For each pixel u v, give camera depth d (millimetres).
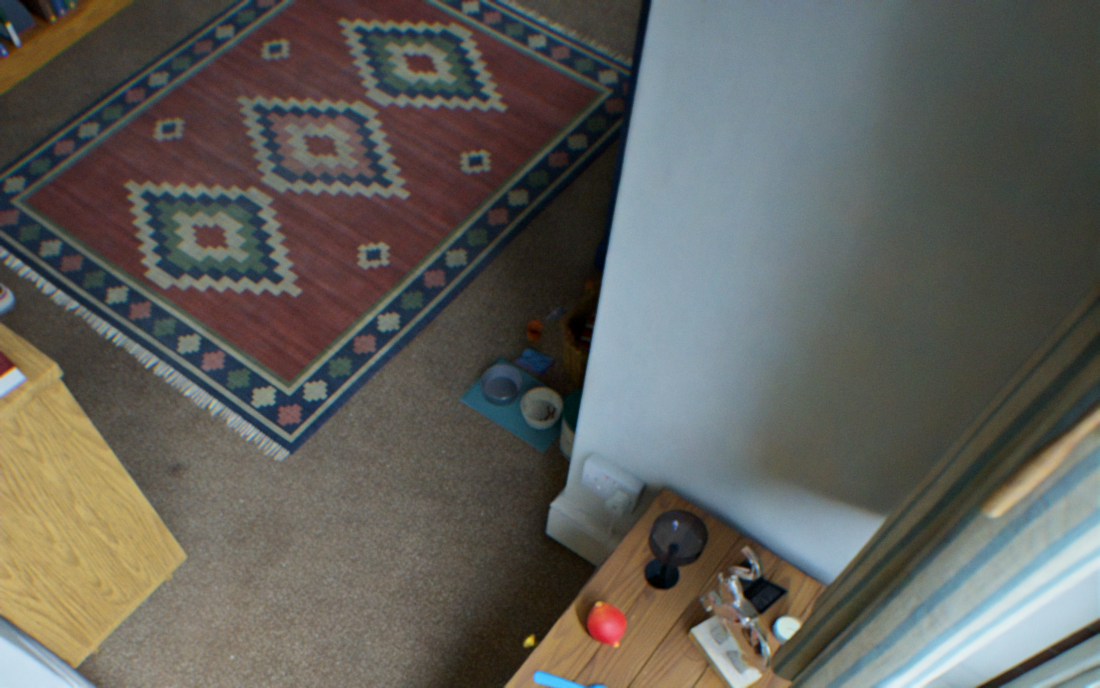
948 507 770
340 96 2738
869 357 1129
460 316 2390
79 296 2434
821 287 1094
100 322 2400
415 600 2056
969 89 819
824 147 952
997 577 666
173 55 2828
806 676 1043
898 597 799
